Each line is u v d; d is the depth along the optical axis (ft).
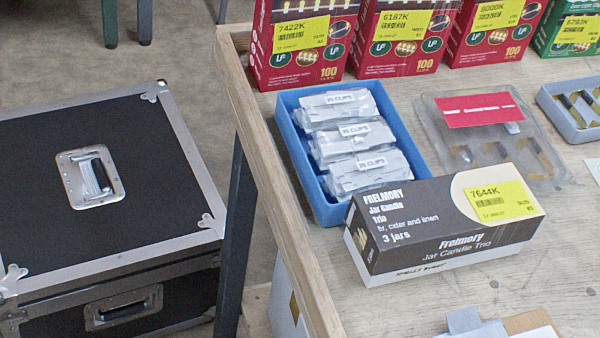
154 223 5.429
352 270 3.194
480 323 3.042
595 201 3.615
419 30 3.782
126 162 5.744
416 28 3.768
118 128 5.946
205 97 7.756
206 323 6.162
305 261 3.031
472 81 4.043
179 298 5.751
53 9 8.301
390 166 3.390
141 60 7.976
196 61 8.073
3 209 5.341
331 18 3.590
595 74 4.051
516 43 4.093
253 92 3.782
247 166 4.346
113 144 5.838
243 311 5.364
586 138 3.823
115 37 7.916
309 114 3.503
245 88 3.601
